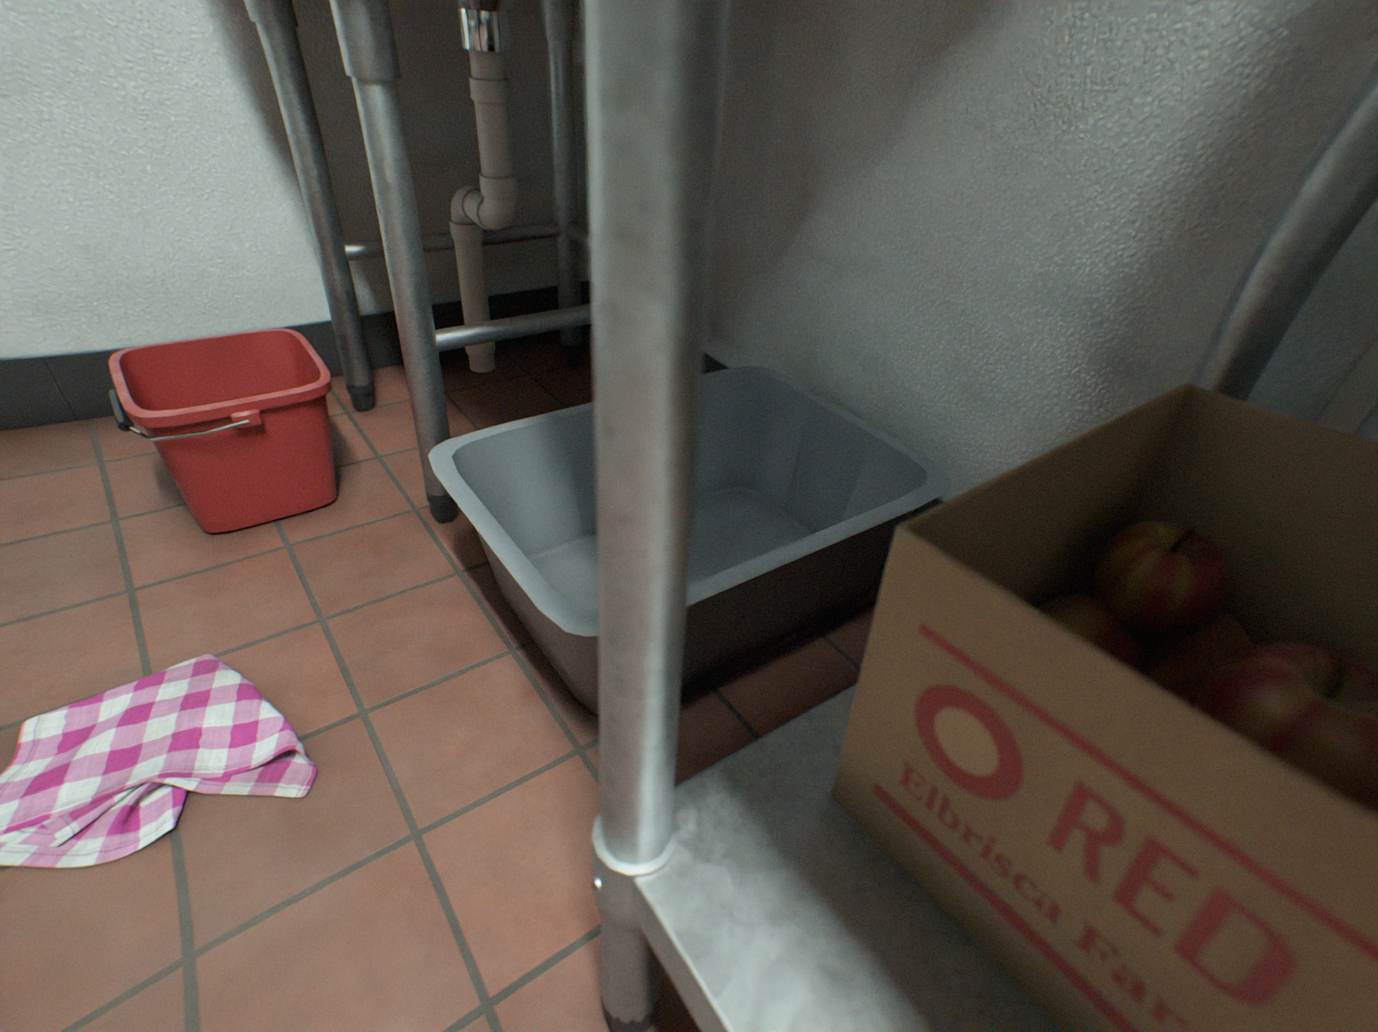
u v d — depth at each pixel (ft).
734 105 3.624
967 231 2.817
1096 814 1.098
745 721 2.661
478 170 4.474
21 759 2.442
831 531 2.613
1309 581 1.671
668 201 0.794
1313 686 1.350
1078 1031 1.264
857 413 3.519
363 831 2.272
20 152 3.500
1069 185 2.487
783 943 1.363
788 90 3.329
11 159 3.498
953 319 2.966
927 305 3.045
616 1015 1.771
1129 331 2.460
